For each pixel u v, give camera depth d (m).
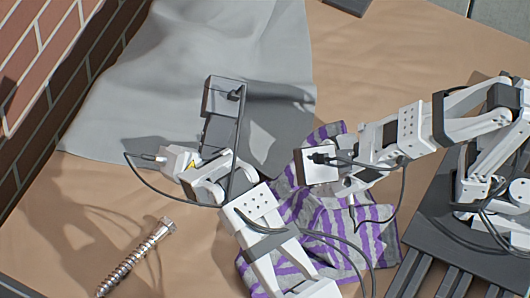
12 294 0.904
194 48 1.822
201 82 1.819
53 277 1.716
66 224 1.755
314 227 1.708
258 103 1.855
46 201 1.771
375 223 1.748
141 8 2.186
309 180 1.572
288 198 1.721
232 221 1.448
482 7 2.285
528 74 1.895
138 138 1.822
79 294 1.705
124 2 2.107
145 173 1.796
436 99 1.575
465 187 1.635
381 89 1.875
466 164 1.628
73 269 1.722
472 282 1.729
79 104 2.097
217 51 1.836
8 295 0.904
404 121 1.587
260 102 1.855
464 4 2.299
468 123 1.534
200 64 1.818
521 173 1.770
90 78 2.098
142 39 1.886
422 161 1.818
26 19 1.802
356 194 1.774
